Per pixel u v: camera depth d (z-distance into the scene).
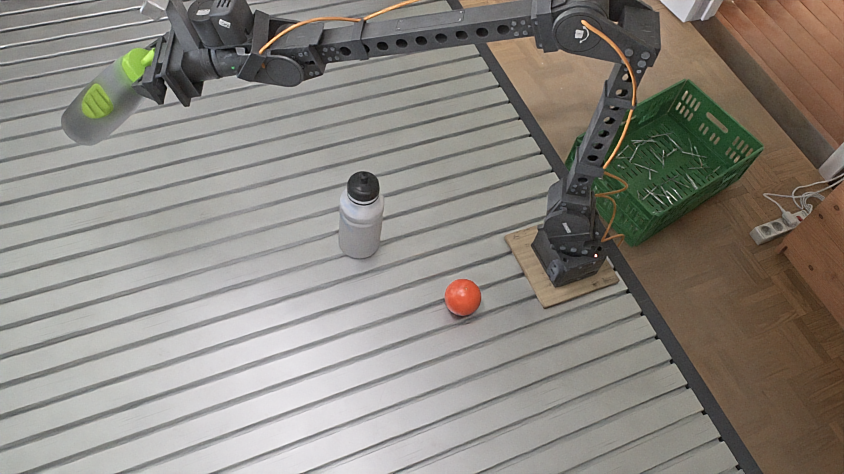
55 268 1.182
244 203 1.297
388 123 1.442
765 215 2.545
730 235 2.476
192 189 1.299
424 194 1.357
